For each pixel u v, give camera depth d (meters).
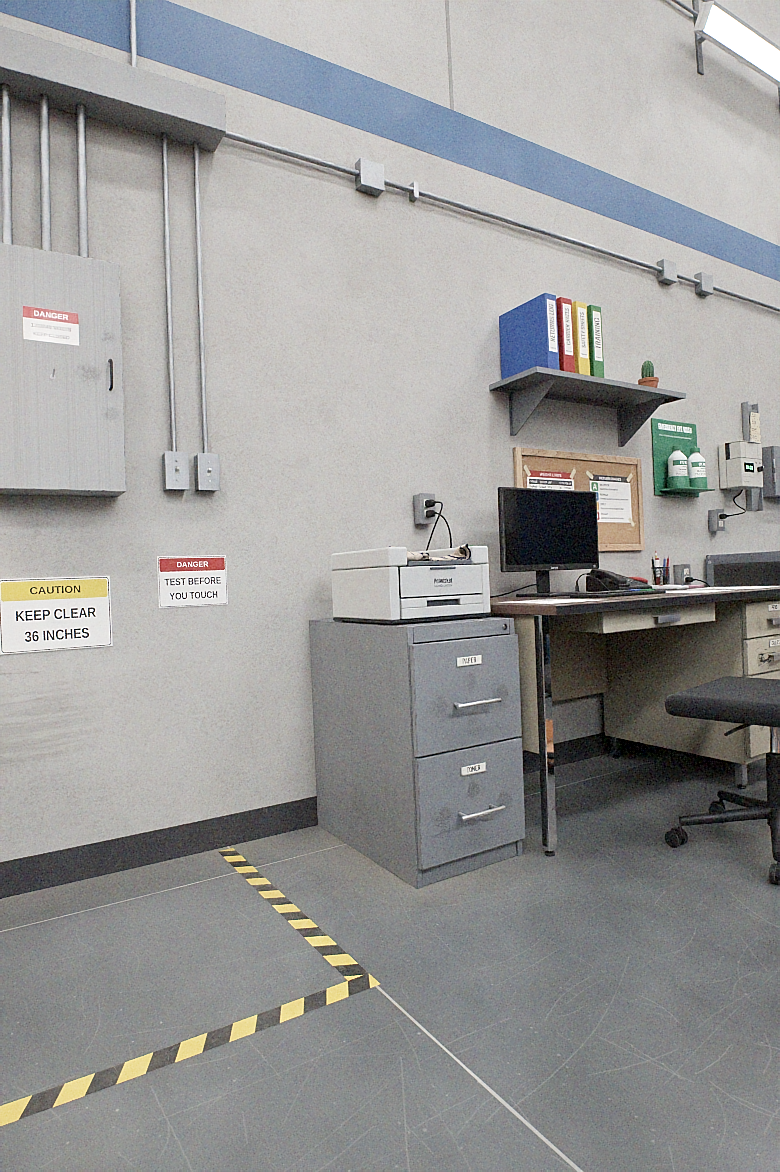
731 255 3.772
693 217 3.596
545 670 2.027
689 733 2.722
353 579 2.104
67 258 1.886
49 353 1.859
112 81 1.955
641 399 3.149
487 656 1.968
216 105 2.118
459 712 1.913
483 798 1.952
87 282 1.913
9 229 1.870
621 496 3.221
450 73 2.758
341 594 2.174
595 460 3.124
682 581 3.393
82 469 1.900
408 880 1.889
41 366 1.848
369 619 2.037
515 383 2.812
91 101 1.961
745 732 2.529
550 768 2.031
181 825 2.138
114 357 1.949
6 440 1.802
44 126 1.917
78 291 1.900
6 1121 1.058
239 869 2.027
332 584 2.224
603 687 3.051
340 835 2.231
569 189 3.105
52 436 1.861
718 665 2.606
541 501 2.679
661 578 3.141
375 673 2.000
